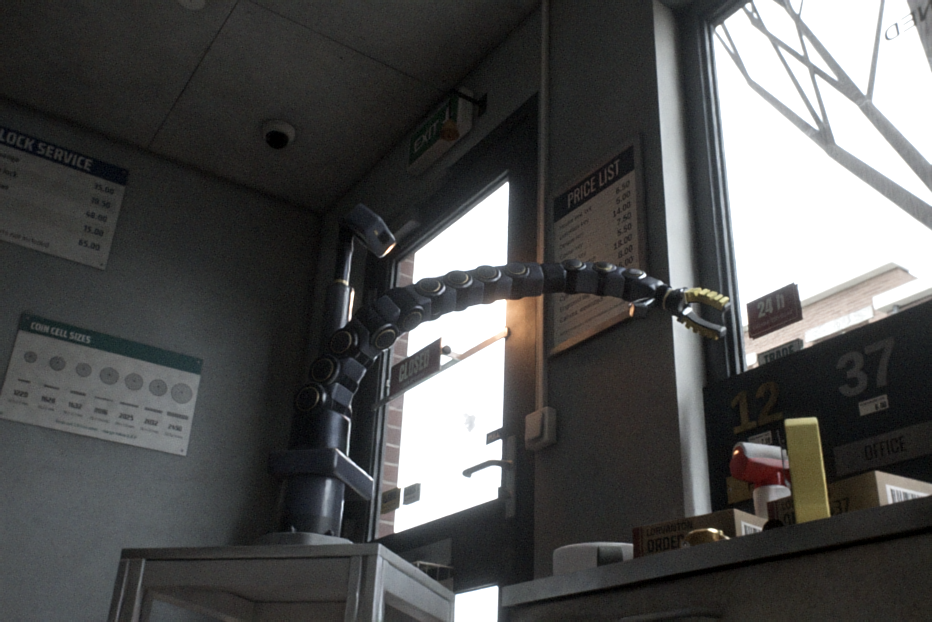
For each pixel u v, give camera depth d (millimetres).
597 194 2193
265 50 2945
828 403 1528
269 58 2978
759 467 1389
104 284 3185
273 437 3345
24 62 3038
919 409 1390
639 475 1812
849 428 1481
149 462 3061
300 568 1237
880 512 919
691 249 1976
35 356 2967
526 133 2599
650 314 1919
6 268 3016
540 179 2409
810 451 1049
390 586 1257
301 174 3557
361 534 2756
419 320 1588
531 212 2433
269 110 3215
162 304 3280
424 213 3019
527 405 2200
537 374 2201
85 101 3208
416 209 3014
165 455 3099
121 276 3229
